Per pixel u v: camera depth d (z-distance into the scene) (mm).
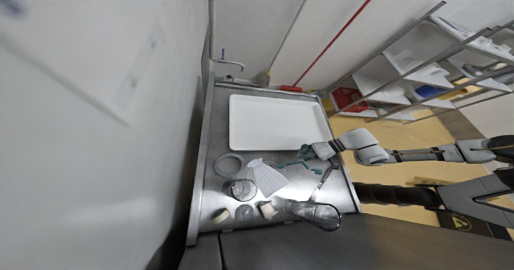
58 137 96
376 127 2311
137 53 171
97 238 139
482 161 508
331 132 812
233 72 1711
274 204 559
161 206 323
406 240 352
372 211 1562
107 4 121
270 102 812
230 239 414
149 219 262
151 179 255
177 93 372
